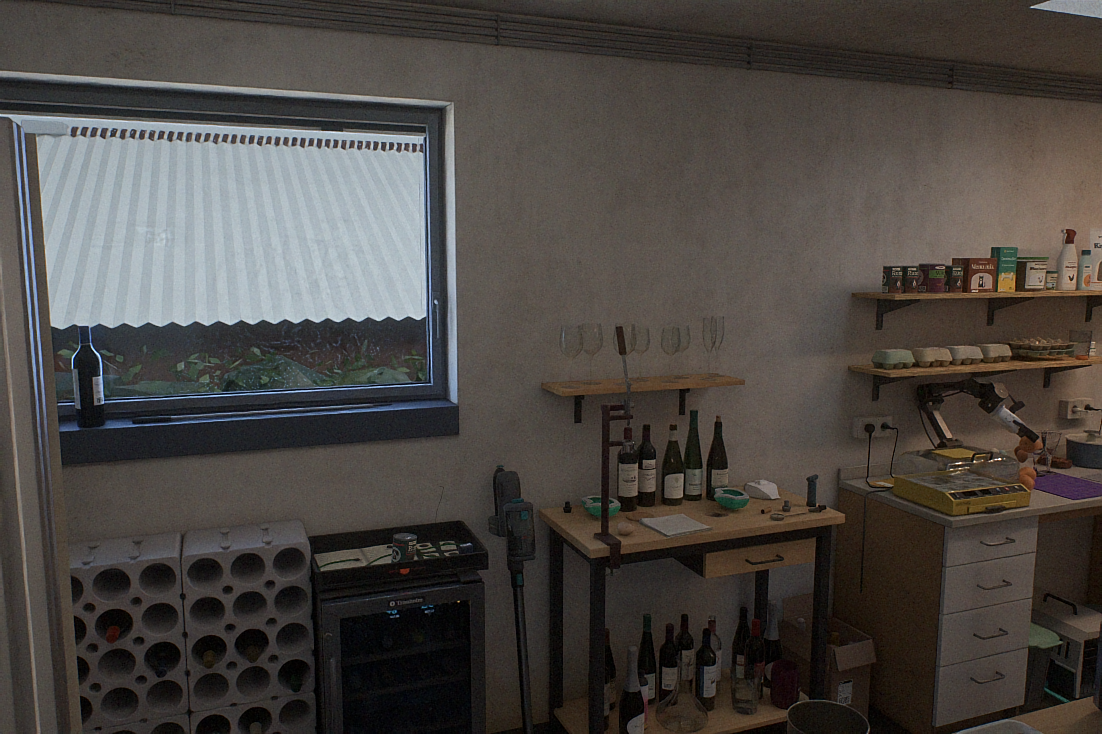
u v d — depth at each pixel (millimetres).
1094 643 3740
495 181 2878
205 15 2479
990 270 3493
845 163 3392
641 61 3018
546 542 3117
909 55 3402
